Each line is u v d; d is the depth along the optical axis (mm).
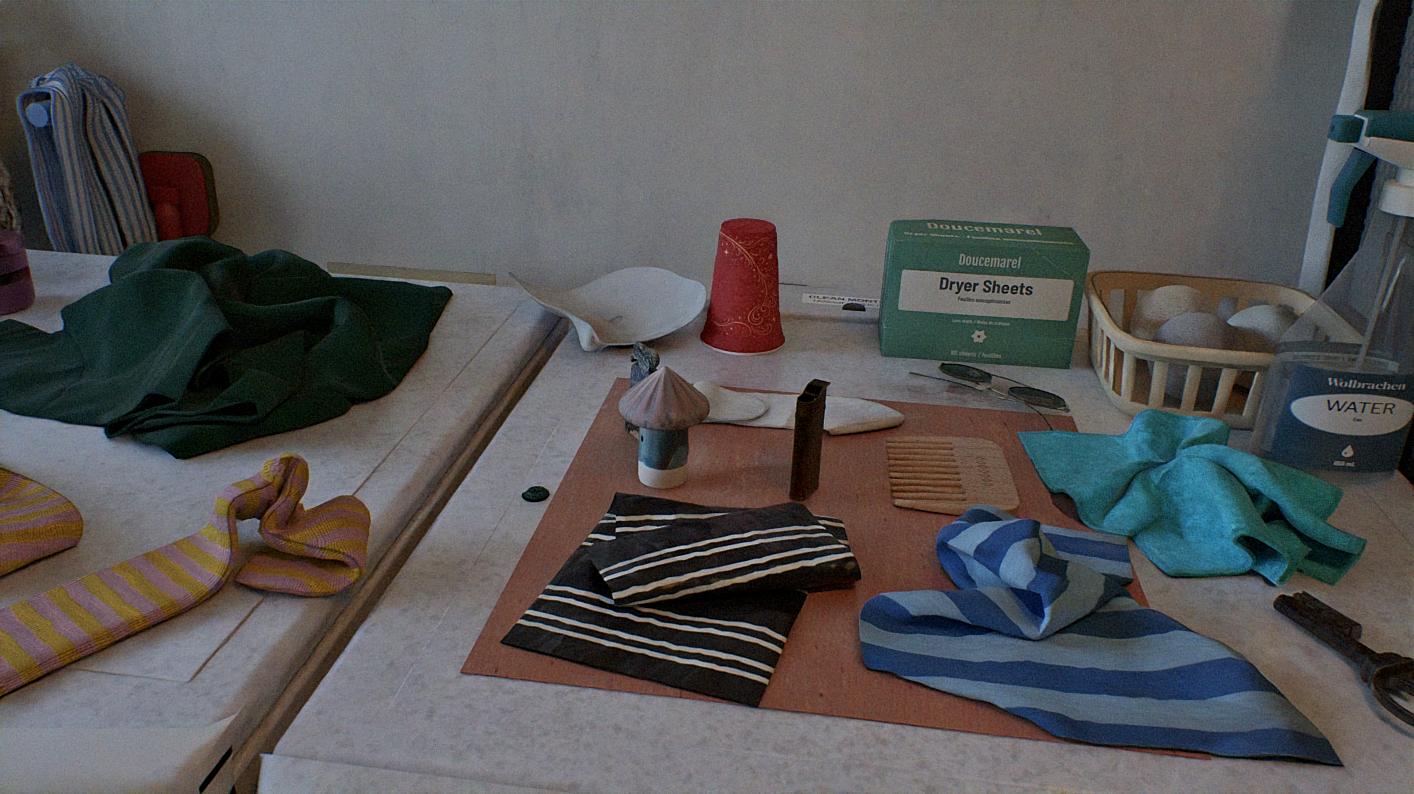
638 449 759
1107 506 741
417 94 1201
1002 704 554
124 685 547
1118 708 561
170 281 880
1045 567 640
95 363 882
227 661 567
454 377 907
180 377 776
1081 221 1161
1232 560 691
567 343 1004
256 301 928
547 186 1223
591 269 1255
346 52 1193
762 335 991
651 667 577
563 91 1179
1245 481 707
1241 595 665
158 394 832
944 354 992
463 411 852
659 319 1040
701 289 1022
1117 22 1080
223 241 1303
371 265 1286
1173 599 658
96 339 888
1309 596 649
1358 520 754
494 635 601
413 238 1269
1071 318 967
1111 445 840
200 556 635
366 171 1244
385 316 976
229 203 1282
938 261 958
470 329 1008
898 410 890
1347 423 775
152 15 1205
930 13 1100
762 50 1135
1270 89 1086
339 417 830
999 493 752
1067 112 1120
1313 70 1074
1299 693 582
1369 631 635
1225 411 907
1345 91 988
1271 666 602
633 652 588
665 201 1212
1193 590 668
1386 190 738
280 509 632
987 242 956
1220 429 809
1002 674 583
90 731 516
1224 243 1151
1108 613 623
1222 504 682
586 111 1184
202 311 829
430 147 1223
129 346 868
